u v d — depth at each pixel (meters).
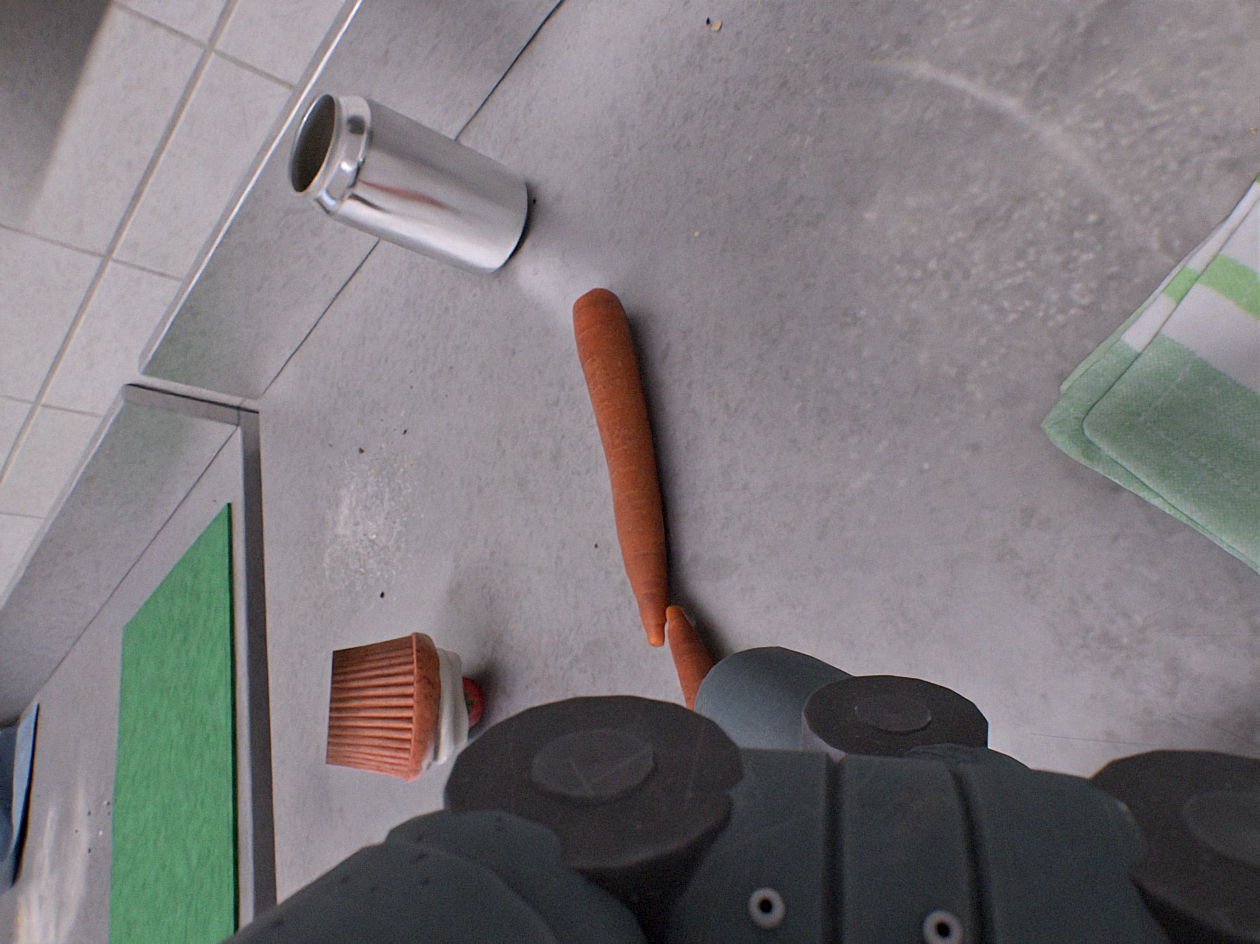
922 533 0.303
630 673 0.394
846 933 0.068
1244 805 0.073
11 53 0.514
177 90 0.555
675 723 0.089
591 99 0.496
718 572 0.367
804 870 0.071
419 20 0.527
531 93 0.544
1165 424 0.237
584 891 0.069
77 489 0.853
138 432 0.800
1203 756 0.081
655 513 0.385
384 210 0.466
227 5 0.518
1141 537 0.253
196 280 0.662
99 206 0.615
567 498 0.449
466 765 0.084
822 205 0.361
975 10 0.324
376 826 0.527
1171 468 0.233
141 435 0.804
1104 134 0.281
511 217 0.504
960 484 0.296
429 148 0.470
